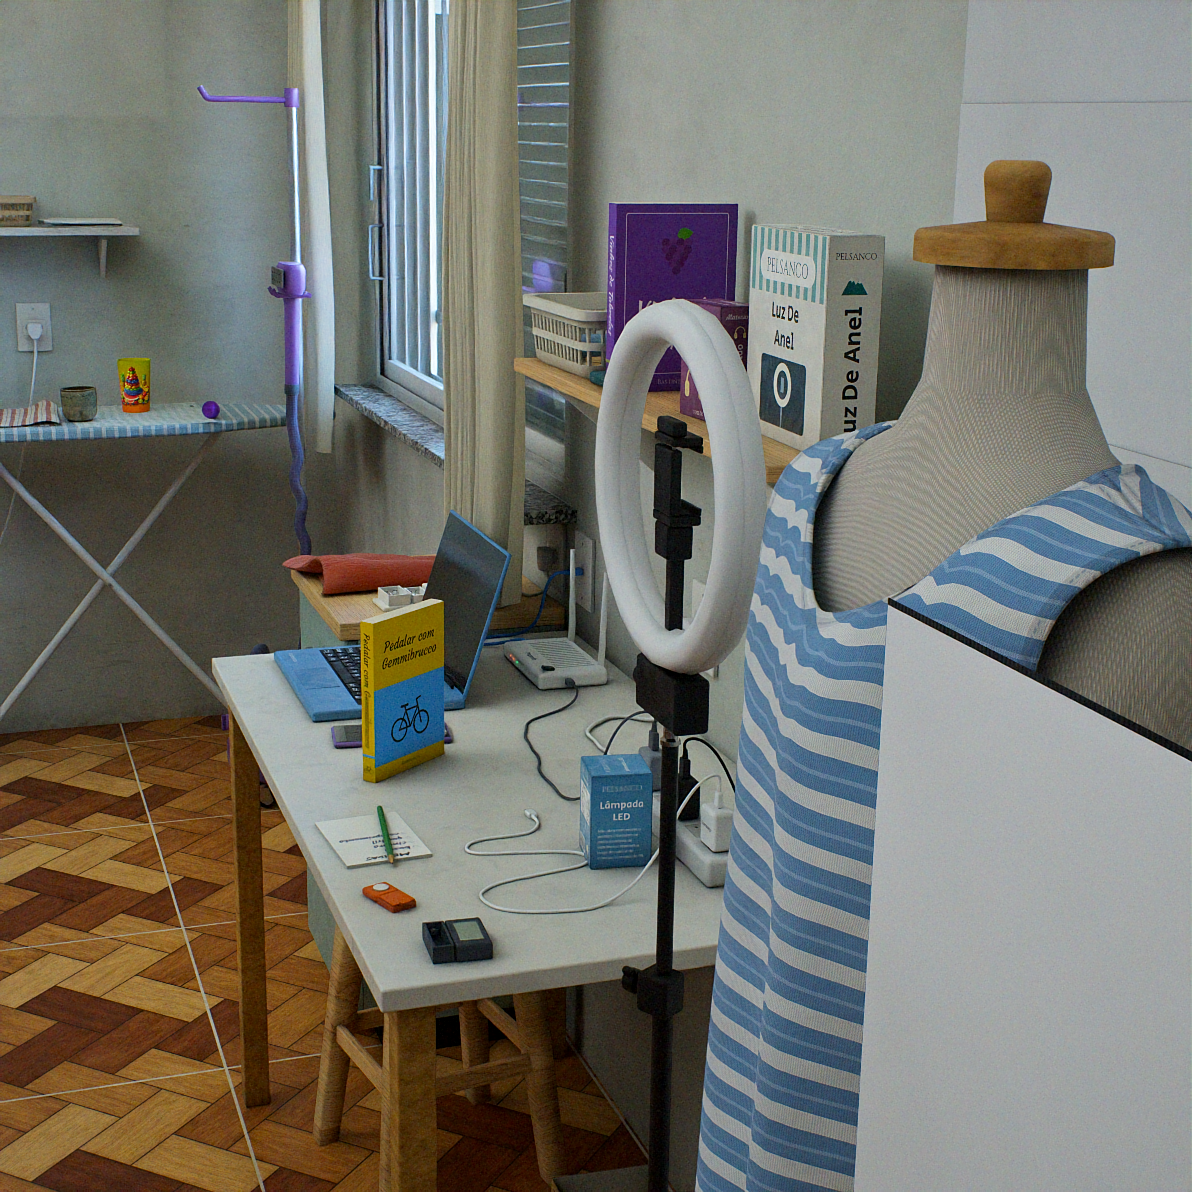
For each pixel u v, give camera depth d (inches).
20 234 170.48
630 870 81.11
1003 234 34.72
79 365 181.21
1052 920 20.06
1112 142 53.41
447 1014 124.89
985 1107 21.71
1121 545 32.11
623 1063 116.72
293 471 158.03
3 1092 118.91
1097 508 33.00
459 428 116.25
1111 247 35.47
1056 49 55.83
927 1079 23.02
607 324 89.18
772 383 76.41
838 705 34.35
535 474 126.13
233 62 179.02
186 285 182.72
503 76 106.72
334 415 179.44
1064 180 55.82
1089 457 35.05
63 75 174.23
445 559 111.42
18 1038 125.88
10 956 138.08
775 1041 36.38
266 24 179.16
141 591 188.72
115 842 160.01
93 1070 121.83
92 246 178.88
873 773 34.09
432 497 153.81
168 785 173.82
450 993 70.55
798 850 35.45
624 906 77.38
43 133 174.91
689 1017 104.99
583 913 76.63
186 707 193.28
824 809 34.88
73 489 183.95
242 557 191.33
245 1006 115.76
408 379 161.02
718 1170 40.88
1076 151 55.13
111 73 175.59
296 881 152.46
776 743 36.82
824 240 70.65
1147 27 51.60
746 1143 40.02
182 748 184.03
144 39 175.82
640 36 101.70
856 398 72.23
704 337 52.52
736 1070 40.05
